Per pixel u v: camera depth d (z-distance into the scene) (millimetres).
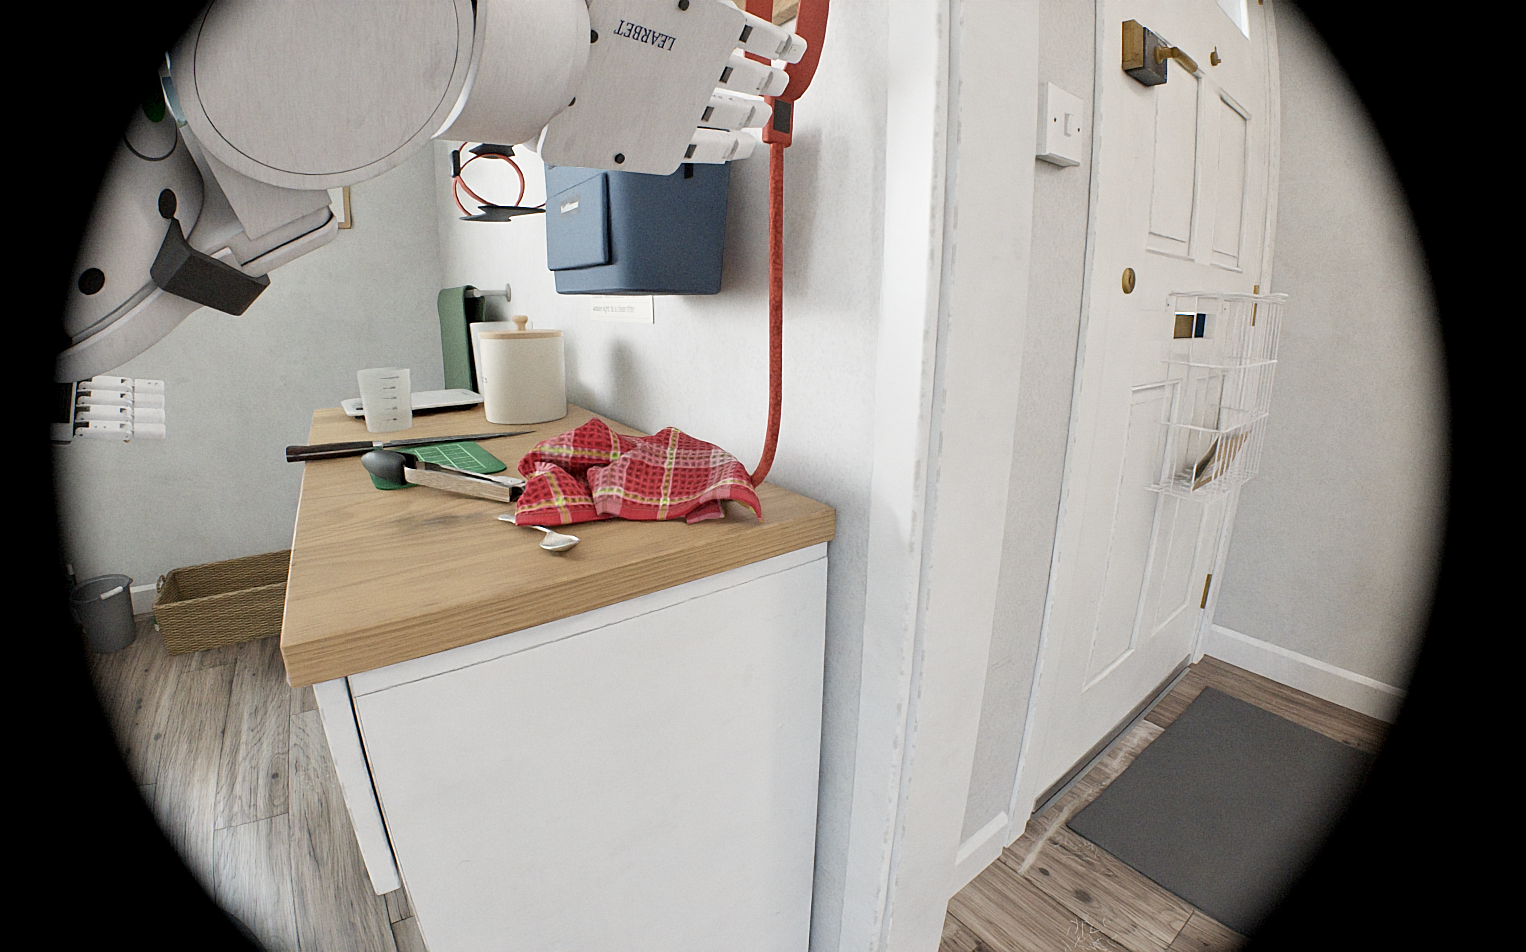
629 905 497
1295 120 1307
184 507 1841
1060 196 774
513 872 425
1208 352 1225
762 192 594
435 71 153
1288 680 1477
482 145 996
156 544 1801
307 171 147
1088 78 771
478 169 1553
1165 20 892
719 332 691
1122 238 901
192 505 1856
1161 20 884
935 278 431
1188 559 1423
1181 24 931
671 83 246
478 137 192
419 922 387
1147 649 1346
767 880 599
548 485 489
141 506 1757
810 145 530
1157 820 1091
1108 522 1055
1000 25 413
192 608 1583
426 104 158
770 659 537
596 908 477
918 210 427
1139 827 1077
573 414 978
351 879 959
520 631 397
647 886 505
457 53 154
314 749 1278
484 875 412
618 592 423
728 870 561
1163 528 1242
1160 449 1163
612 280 562
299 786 1162
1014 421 511
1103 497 1021
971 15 393
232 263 149
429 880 387
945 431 458
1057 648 994
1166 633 1414
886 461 485
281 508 2029
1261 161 1285
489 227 1513
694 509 505
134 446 1719
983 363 470
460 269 1887
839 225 515
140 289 134
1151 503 1187
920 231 428
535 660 407
